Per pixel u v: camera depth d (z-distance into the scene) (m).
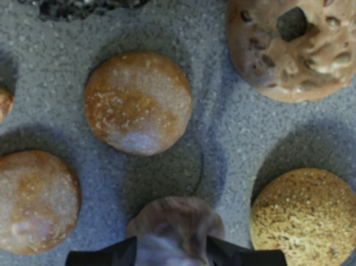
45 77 0.278
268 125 0.320
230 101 0.309
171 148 0.309
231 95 0.308
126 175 0.307
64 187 0.284
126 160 0.304
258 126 0.318
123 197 0.311
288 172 0.324
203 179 0.320
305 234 0.308
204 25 0.291
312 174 0.317
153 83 0.275
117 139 0.283
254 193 0.332
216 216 0.304
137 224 0.293
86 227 0.311
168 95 0.279
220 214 0.331
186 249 0.278
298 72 0.288
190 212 0.291
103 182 0.305
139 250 0.288
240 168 0.324
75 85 0.283
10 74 0.273
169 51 0.291
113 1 0.247
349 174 0.346
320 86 0.290
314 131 0.329
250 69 0.282
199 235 0.287
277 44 0.283
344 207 0.314
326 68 0.290
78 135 0.292
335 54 0.288
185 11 0.286
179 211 0.289
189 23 0.289
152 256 0.286
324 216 0.308
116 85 0.272
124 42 0.283
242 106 0.312
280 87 0.288
